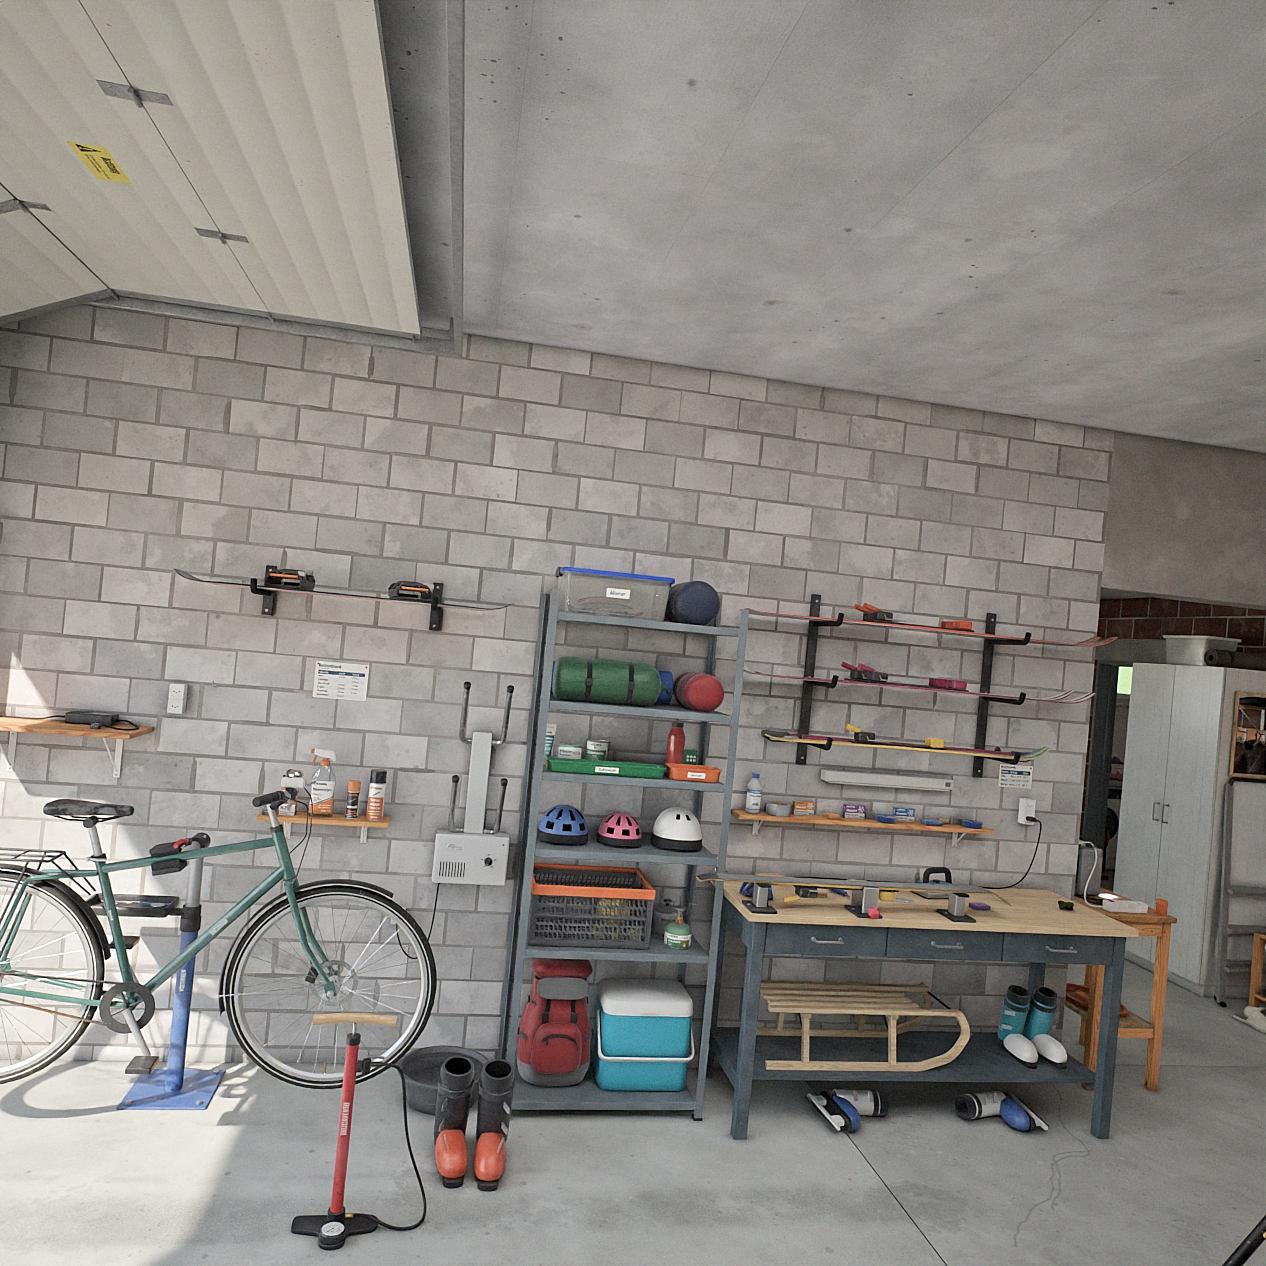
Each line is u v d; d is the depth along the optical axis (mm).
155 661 3745
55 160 2453
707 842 4155
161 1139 3213
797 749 4224
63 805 3060
